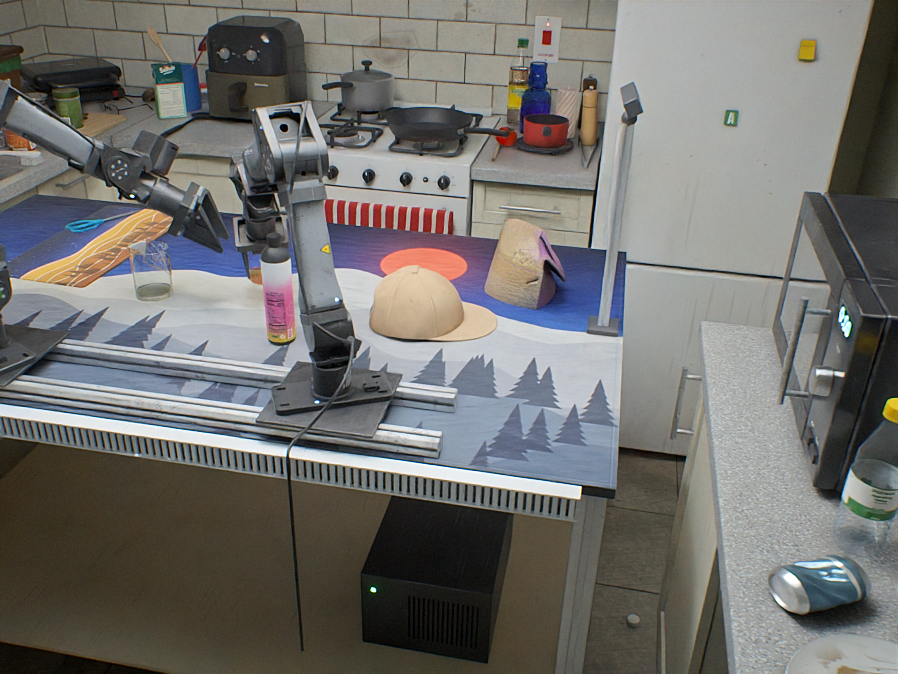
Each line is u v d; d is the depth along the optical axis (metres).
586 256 2.015
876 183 2.710
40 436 1.405
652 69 2.239
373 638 1.818
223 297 1.782
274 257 1.526
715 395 1.454
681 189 2.368
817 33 2.121
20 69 3.025
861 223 1.366
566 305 1.787
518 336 1.664
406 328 1.619
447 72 3.026
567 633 1.428
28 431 1.401
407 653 1.806
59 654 2.073
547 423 1.406
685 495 1.785
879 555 1.121
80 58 3.160
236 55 2.740
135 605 1.904
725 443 1.333
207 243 1.648
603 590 2.299
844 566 1.041
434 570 1.749
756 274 2.438
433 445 1.305
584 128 2.723
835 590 1.022
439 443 1.313
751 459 1.298
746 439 1.343
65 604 1.902
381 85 2.865
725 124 2.257
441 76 3.037
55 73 2.946
